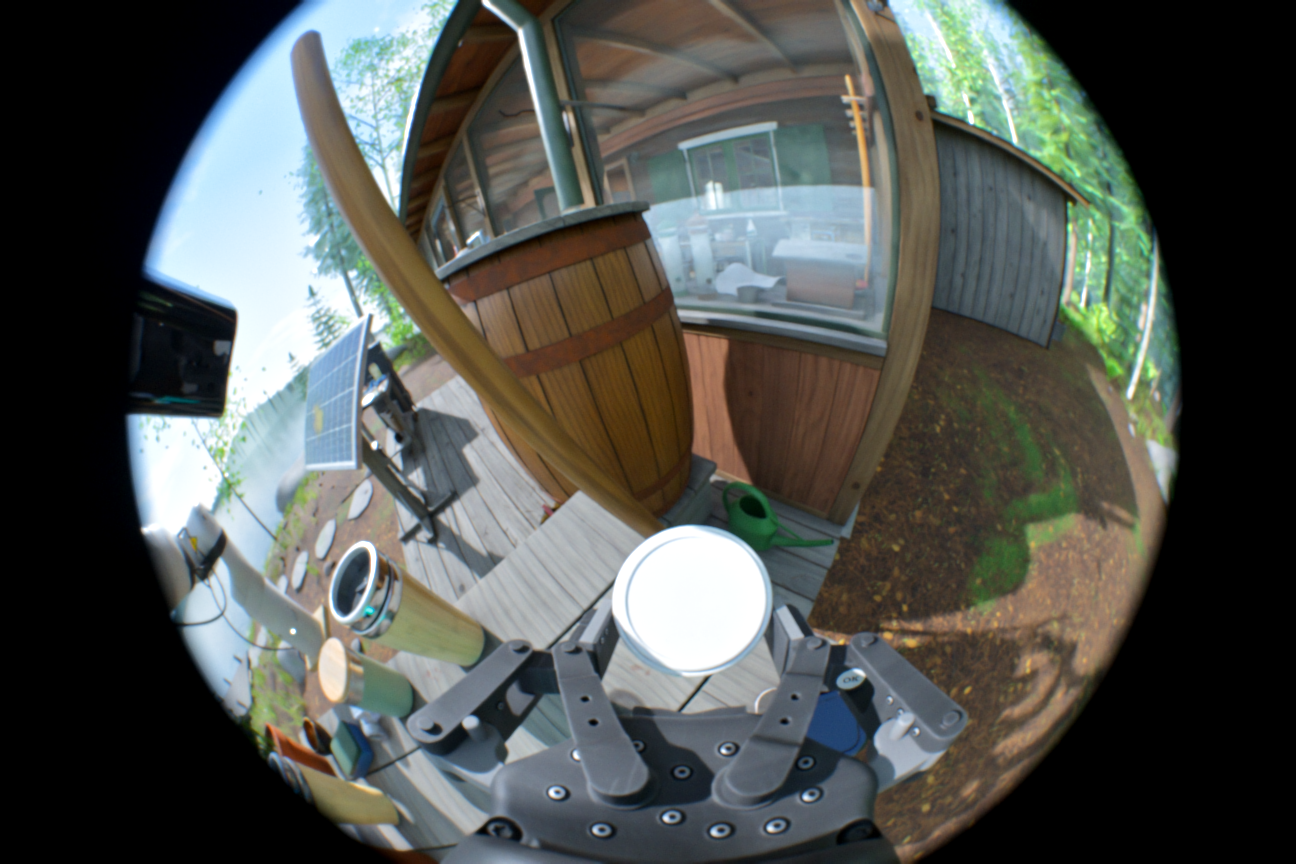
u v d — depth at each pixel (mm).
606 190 857
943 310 2214
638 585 108
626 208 415
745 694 150
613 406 521
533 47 284
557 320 424
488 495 1473
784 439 919
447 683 158
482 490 1514
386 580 130
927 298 400
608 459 576
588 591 263
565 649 70
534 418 146
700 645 85
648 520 245
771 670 163
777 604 95
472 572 1054
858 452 728
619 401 523
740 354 852
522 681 60
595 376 482
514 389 136
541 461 573
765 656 175
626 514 221
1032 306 1106
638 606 101
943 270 1970
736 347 847
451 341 106
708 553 115
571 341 441
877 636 54
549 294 405
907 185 302
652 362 544
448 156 1246
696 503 995
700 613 95
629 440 573
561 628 229
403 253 80
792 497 1048
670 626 93
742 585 101
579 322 437
